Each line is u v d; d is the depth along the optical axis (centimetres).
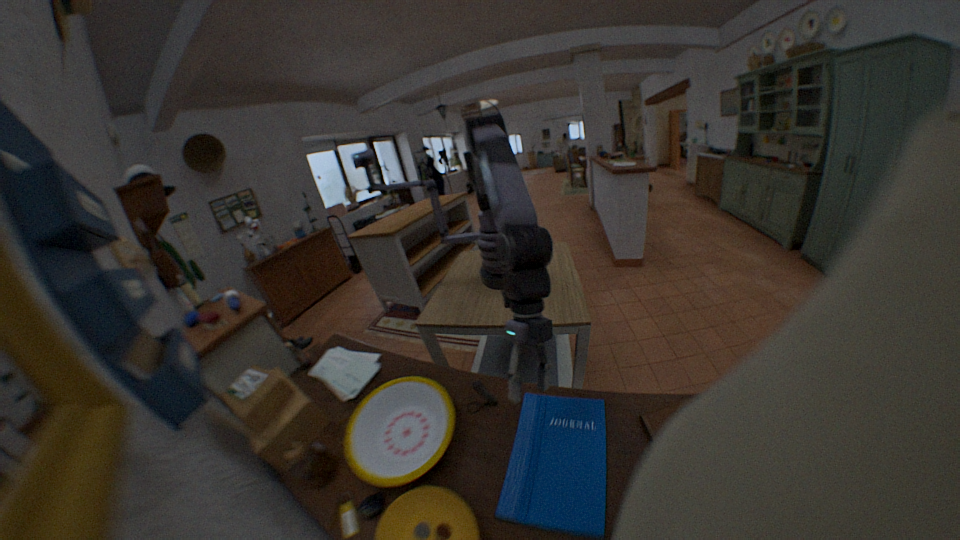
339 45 184.7
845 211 64.6
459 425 36.4
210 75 119.9
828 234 82.7
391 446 33.4
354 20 152.9
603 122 299.6
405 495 23.7
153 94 82.1
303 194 278.1
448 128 692.6
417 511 22.8
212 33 67.8
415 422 37.7
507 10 193.0
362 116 382.9
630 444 25.6
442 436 31.4
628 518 5.9
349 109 353.1
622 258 198.6
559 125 1090.5
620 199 175.0
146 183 50.7
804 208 110.4
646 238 239.6
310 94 270.8
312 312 255.0
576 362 67.7
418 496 24.0
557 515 19.2
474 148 40.7
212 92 143.3
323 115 306.9
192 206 156.7
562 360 113.7
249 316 48.2
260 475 24.1
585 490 21.1
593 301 170.5
